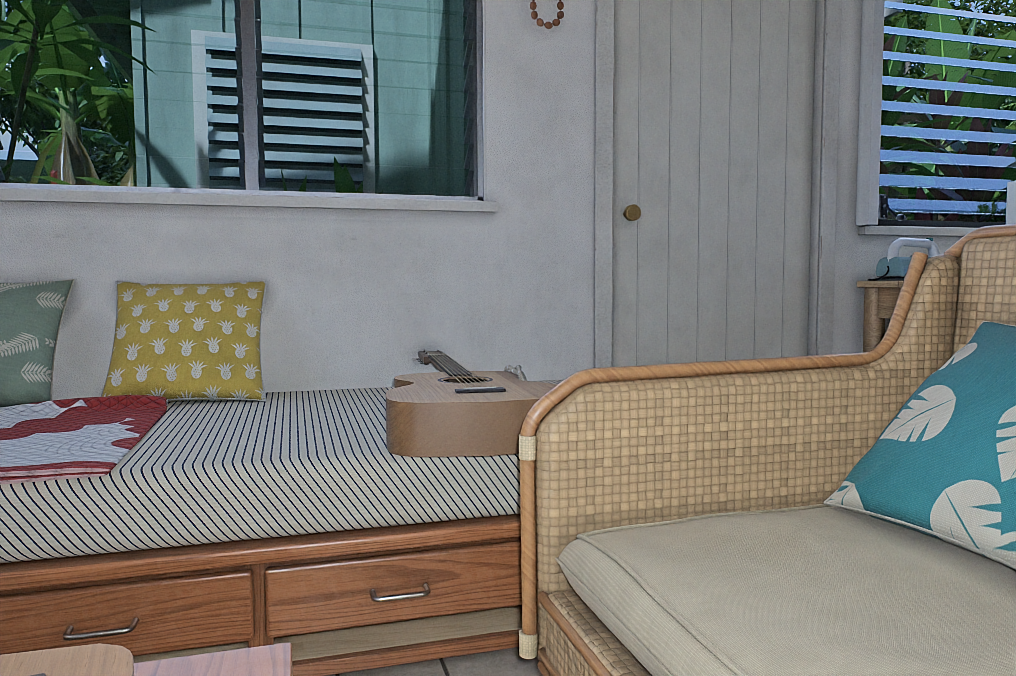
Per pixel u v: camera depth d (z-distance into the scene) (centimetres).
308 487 128.3
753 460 115.8
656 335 254.6
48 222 197.3
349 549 129.0
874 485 104.1
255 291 207.4
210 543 127.0
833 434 119.7
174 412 176.5
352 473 130.4
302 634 142.6
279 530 127.8
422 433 130.0
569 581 101.8
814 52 265.1
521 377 160.9
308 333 218.1
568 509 107.5
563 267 239.2
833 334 270.3
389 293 224.0
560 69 234.5
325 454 132.7
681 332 257.2
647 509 111.1
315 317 218.3
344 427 157.4
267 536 128.3
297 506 128.0
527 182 233.9
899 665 65.4
